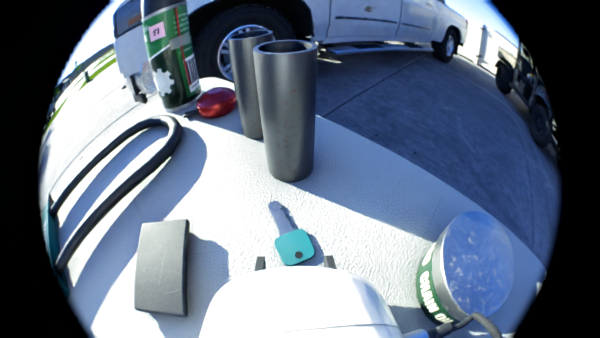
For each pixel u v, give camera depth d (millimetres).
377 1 1545
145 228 133
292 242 141
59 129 2368
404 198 165
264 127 147
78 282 95
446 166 1237
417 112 1663
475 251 91
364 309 59
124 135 215
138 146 217
